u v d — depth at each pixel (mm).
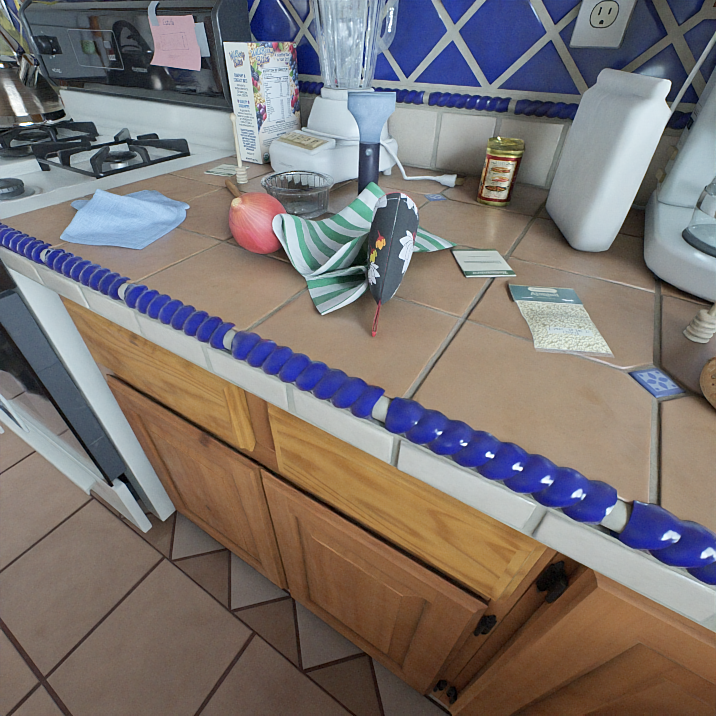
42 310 672
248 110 762
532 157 700
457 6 640
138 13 852
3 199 704
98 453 881
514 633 470
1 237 532
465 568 407
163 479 921
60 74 1101
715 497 242
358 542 517
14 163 819
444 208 630
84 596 1010
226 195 663
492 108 687
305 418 372
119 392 723
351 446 407
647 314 399
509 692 523
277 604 1002
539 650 419
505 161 596
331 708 849
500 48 641
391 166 751
